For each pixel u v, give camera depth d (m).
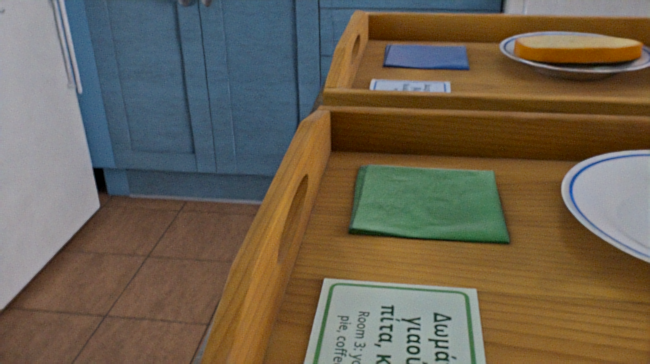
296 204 0.366
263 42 1.939
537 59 0.634
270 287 0.284
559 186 0.423
